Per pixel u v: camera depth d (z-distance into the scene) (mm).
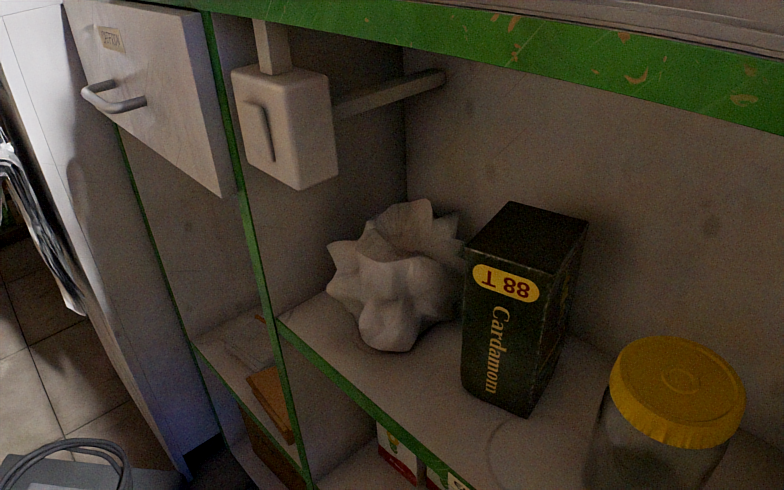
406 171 533
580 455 350
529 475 340
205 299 863
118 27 444
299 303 503
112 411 1190
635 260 373
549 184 405
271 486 963
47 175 644
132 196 734
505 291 329
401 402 398
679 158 319
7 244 1844
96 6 472
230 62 363
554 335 362
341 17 236
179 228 781
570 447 356
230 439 1033
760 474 323
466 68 420
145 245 777
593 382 403
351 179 486
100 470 722
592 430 366
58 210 672
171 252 787
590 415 377
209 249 832
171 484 704
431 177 508
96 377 1283
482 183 460
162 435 938
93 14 490
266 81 324
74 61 615
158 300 828
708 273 334
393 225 444
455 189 489
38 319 1483
